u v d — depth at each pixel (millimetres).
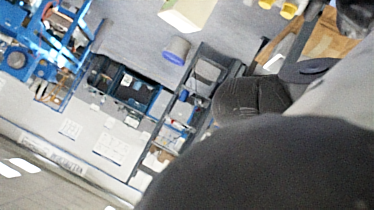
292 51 1762
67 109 9879
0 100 9833
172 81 8166
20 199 6459
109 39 7199
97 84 9918
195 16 674
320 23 1987
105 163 9768
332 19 1979
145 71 8785
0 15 3781
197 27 681
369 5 609
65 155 9728
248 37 3470
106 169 9752
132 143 9852
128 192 9712
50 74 5158
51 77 5235
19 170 8160
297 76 108
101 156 9777
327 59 114
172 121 4314
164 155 4236
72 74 9985
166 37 4940
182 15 664
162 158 4231
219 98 118
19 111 9822
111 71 10037
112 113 9916
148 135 9889
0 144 9566
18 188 6966
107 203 9369
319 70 107
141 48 6463
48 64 5171
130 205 9462
